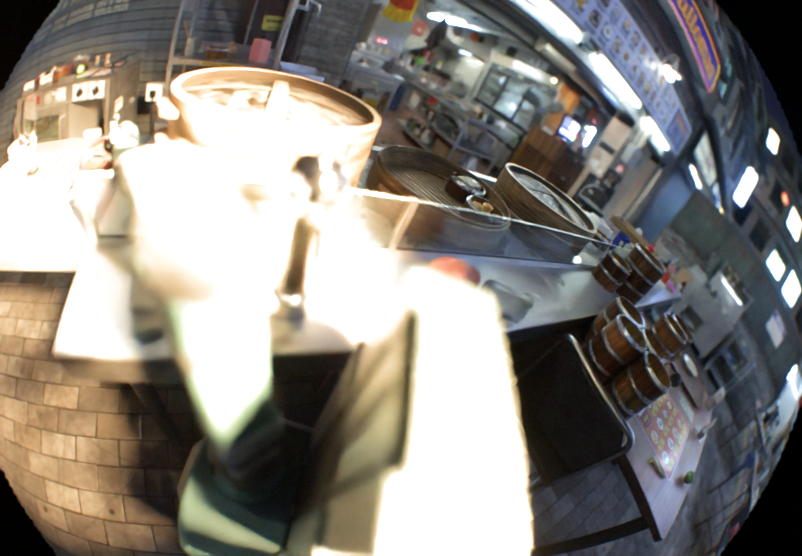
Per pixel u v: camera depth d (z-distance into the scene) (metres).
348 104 0.718
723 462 1.853
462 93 6.582
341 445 0.281
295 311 0.436
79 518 0.441
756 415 1.553
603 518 1.164
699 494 1.410
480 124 3.249
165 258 0.167
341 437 0.295
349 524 0.174
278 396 1.175
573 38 1.974
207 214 0.181
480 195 0.963
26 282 0.850
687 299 3.715
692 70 2.426
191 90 0.481
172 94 0.401
